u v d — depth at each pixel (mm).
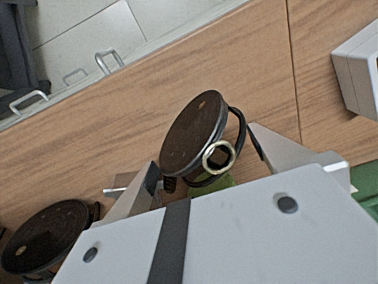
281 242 51
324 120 230
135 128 205
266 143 114
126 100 187
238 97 200
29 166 214
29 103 1014
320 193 58
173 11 868
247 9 157
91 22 854
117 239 80
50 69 937
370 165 271
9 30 720
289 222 54
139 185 139
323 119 229
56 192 240
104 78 176
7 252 198
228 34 165
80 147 209
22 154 205
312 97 210
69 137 201
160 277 54
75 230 207
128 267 66
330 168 78
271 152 105
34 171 219
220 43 169
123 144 214
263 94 201
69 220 220
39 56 902
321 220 51
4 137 192
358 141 257
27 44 767
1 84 817
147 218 83
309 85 202
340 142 254
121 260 70
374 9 169
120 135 207
